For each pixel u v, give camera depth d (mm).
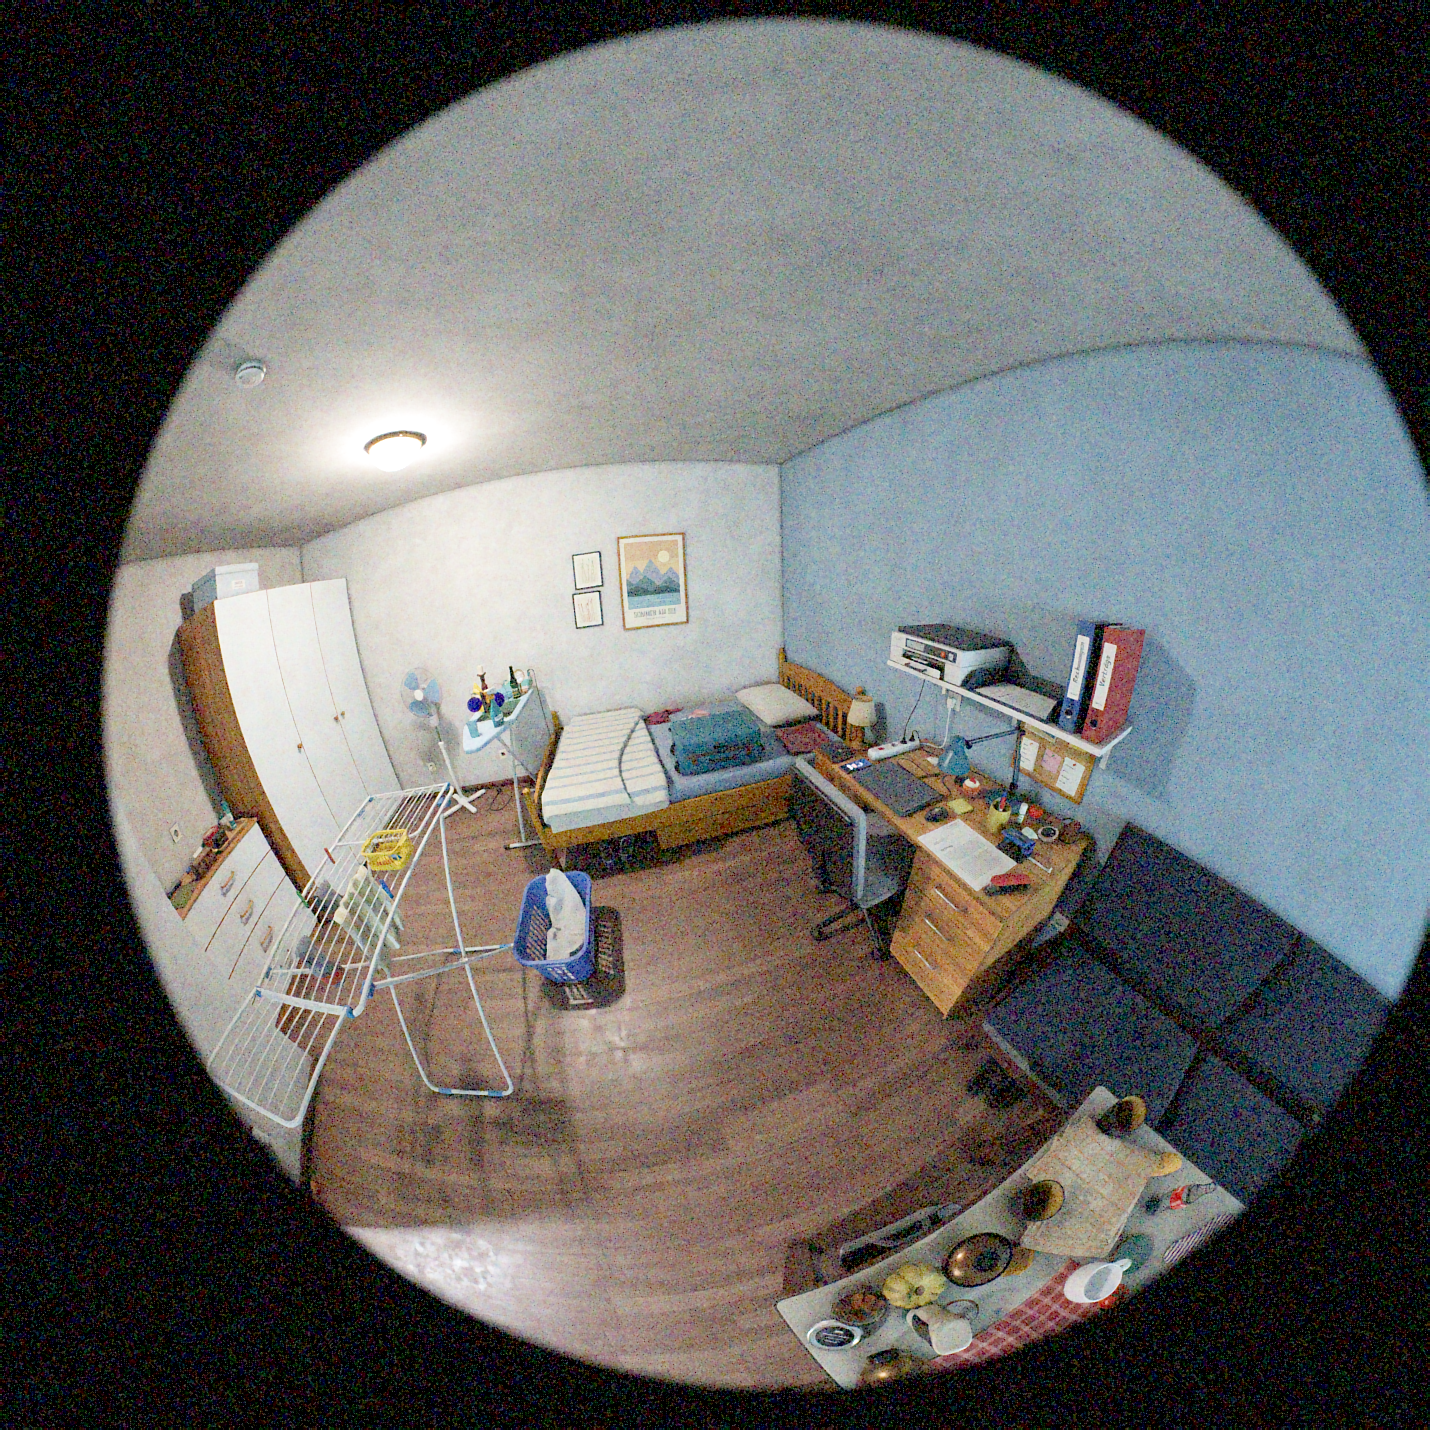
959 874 1036
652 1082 905
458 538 2014
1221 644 591
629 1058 985
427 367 551
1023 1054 693
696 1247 306
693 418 1715
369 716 1920
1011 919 894
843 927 1656
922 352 980
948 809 1352
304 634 1137
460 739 2465
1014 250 349
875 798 1452
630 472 2430
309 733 1170
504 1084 718
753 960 1489
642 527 2623
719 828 2271
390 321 268
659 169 194
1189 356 344
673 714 3083
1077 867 1134
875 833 1646
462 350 570
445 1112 478
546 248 327
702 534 2835
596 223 304
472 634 2296
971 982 1017
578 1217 313
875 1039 1095
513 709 2024
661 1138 695
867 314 784
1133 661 814
